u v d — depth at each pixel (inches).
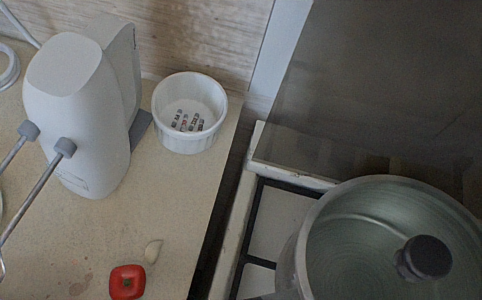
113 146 16.99
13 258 18.87
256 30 17.80
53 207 19.79
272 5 16.44
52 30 21.62
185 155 20.91
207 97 21.14
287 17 16.71
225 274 19.73
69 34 14.32
